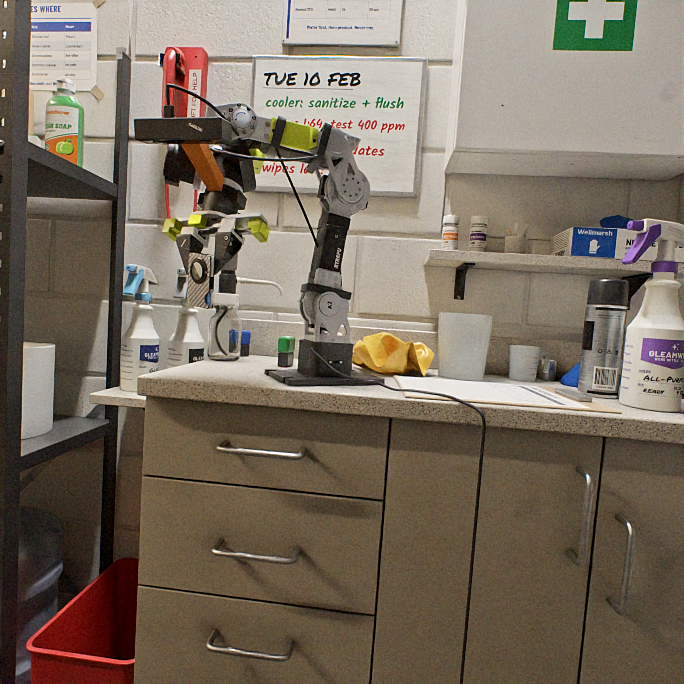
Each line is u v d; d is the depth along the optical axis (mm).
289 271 1124
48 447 943
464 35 901
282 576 723
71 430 1062
